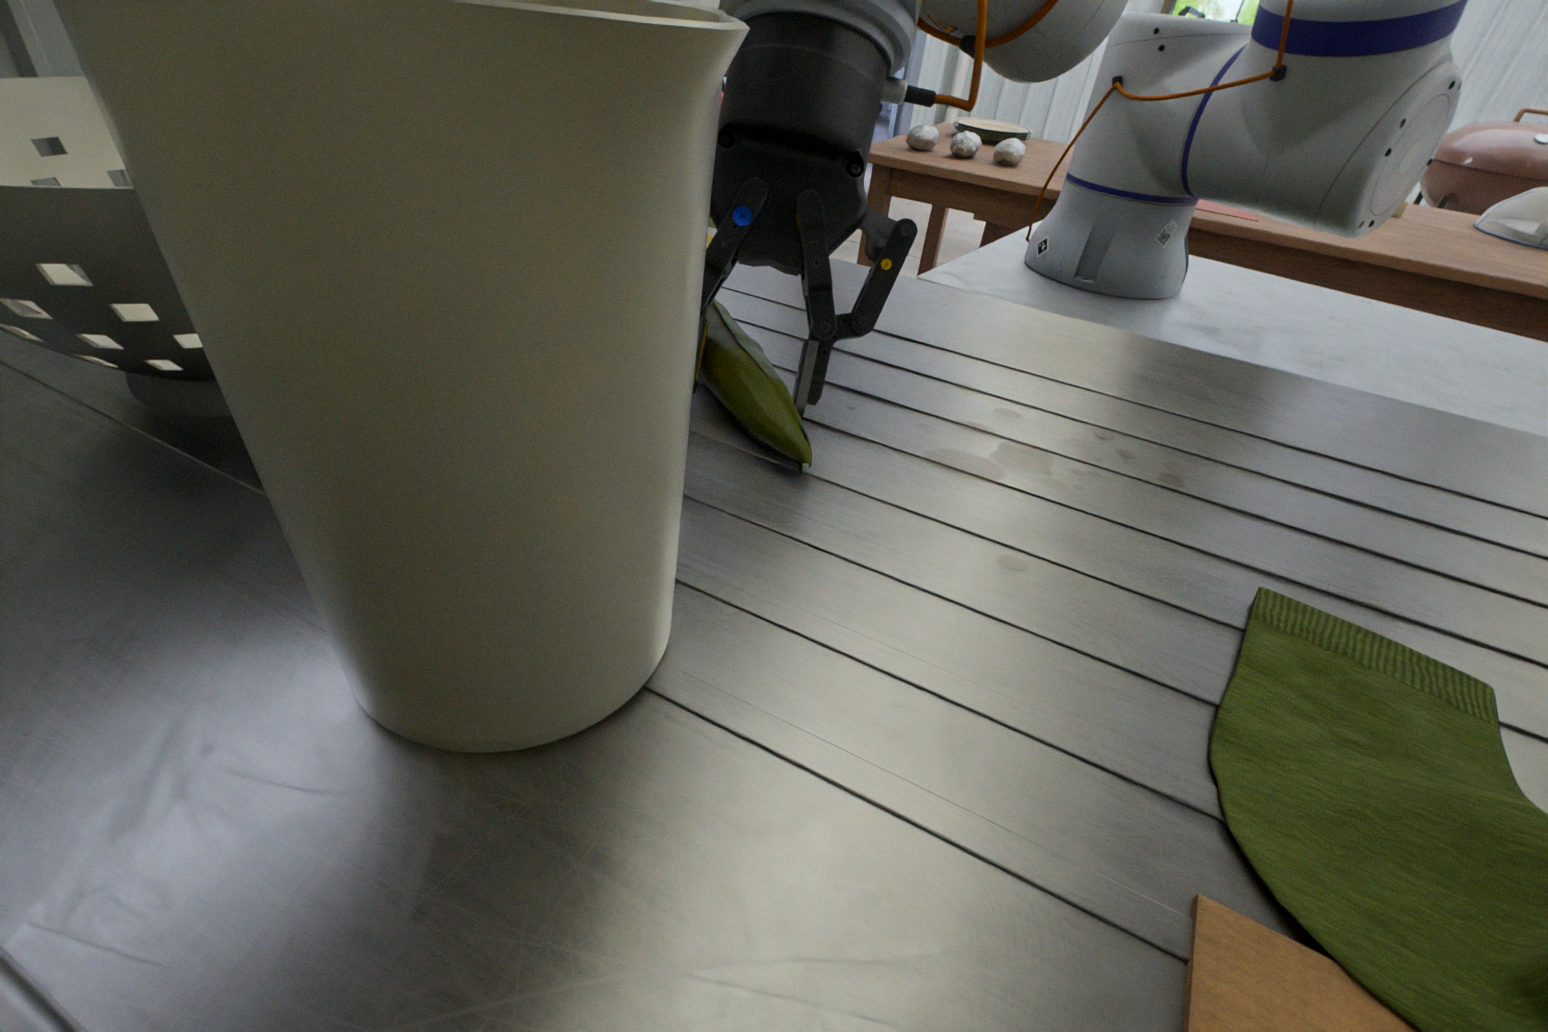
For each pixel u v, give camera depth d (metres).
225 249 0.123
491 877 0.183
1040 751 0.230
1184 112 0.774
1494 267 1.560
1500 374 0.806
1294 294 0.986
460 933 0.172
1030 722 0.238
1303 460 0.411
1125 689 0.256
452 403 0.139
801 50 0.320
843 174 0.353
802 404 0.369
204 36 0.102
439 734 0.202
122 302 0.256
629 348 0.153
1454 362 0.824
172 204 0.122
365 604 0.173
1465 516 0.378
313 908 0.173
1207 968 0.178
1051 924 0.187
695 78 0.118
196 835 0.184
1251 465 0.397
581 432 0.156
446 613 0.172
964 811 0.209
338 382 0.135
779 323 0.501
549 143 0.117
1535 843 0.205
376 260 0.121
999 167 1.960
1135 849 0.206
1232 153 0.750
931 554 0.307
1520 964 0.183
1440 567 0.334
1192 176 0.800
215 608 0.245
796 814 0.205
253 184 0.114
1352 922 0.191
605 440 0.162
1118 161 0.845
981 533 0.321
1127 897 0.193
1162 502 0.360
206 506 0.287
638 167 0.128
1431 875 0.204
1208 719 0.248
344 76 0.105
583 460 0.160
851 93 0.330
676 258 0.155
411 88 0.107
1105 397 0.454
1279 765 0.231
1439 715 0.254
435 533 0.157
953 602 0.284
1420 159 0.716
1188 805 0.219
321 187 0.114
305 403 0.139
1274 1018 0.170
